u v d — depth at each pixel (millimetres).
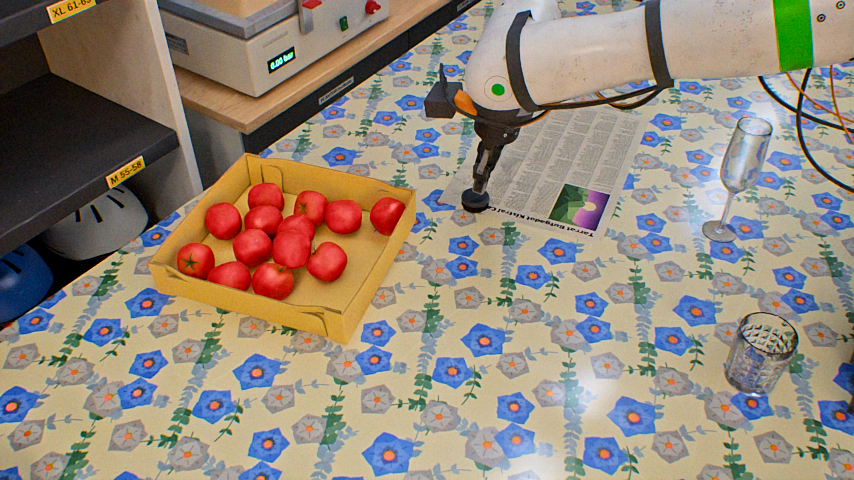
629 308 1190
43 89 1680
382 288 1224
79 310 1192
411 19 1977
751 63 871
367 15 1874
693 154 1488
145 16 1400
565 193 1400
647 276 1241
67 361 1118
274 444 1013
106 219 1637
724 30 859
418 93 1659
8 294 1498
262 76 1649
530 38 968
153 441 1017
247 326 1166
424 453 1002
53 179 1441
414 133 1546
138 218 1695
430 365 1109
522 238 1311
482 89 1002
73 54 1635
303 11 1652
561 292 1216
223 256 1277
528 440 1015
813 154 1486
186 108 1731
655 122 1571
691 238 1308
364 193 1345
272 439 1019
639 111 1602
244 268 1189
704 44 875
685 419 1038
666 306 1192
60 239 1640
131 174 1506
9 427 1035
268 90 1710
